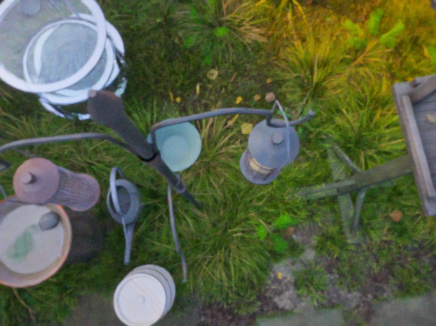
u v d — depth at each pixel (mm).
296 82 2047
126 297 1572
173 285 1724
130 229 1830
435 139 837
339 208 1930
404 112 837
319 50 1925
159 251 1867
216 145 2016
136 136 437
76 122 2048
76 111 2002
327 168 2000
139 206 1834
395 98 866
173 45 2140
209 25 2074
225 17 2058
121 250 1893
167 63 2100
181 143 1068
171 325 1849
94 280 1862
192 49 2128
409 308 1860
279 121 639
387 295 1874
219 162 1975
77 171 1967
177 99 2054
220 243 1899
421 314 1854
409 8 2050
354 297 1872
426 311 1857
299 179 1925
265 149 619
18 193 616
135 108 2043
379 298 1870
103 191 1925
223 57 2094
